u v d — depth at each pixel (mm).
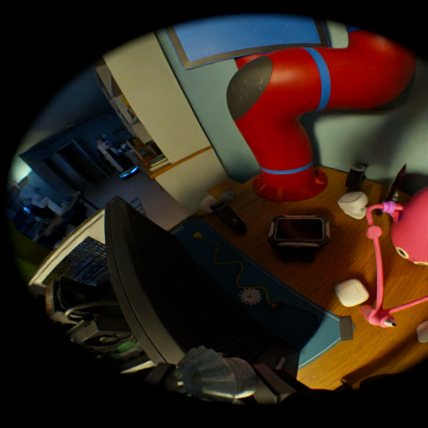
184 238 379
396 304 175
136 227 209
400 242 200
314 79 132
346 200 317
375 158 368
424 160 265
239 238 351
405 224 181
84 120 2570
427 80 119
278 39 127
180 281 173
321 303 215
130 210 248
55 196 2257
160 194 2144
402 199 331
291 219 316
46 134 1493
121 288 97
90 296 199
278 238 290
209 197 415
